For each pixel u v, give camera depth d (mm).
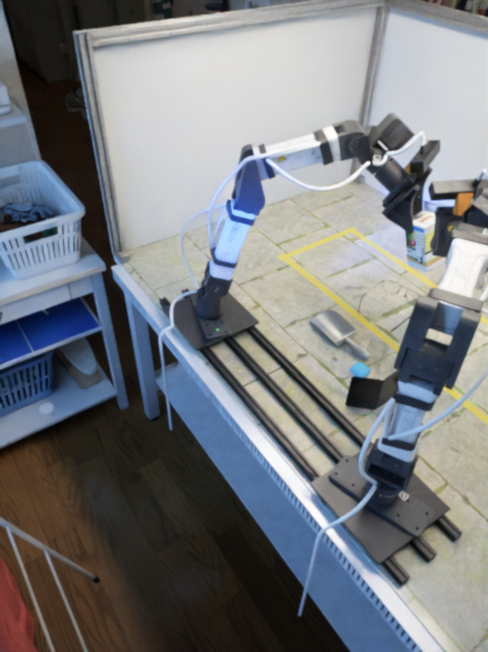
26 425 2022
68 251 1685
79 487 1970
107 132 1437
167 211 1702
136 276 1601
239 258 1684
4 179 2034
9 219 1810
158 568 1756
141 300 1521
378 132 1124
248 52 1541
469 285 789
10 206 1757
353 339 1416
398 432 892
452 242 875
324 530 980
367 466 986
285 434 1155
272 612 1663
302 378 1284
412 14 1648
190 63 1459
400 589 937
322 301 1533
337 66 1758
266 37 1546
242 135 1698
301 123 1810
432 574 958
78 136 4338
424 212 1213
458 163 1706
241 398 1245
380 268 1661
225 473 1761
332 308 1510
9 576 1208
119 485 1980
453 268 818
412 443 897
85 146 4198
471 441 1178
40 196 1907
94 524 1864
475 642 877
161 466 2045
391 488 981
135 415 2226
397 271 1652
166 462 2059
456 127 1664
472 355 1381
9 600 1047
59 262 1695
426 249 1188
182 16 3650
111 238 1628
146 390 2063
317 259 1690
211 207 1198
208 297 1344
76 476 2004
